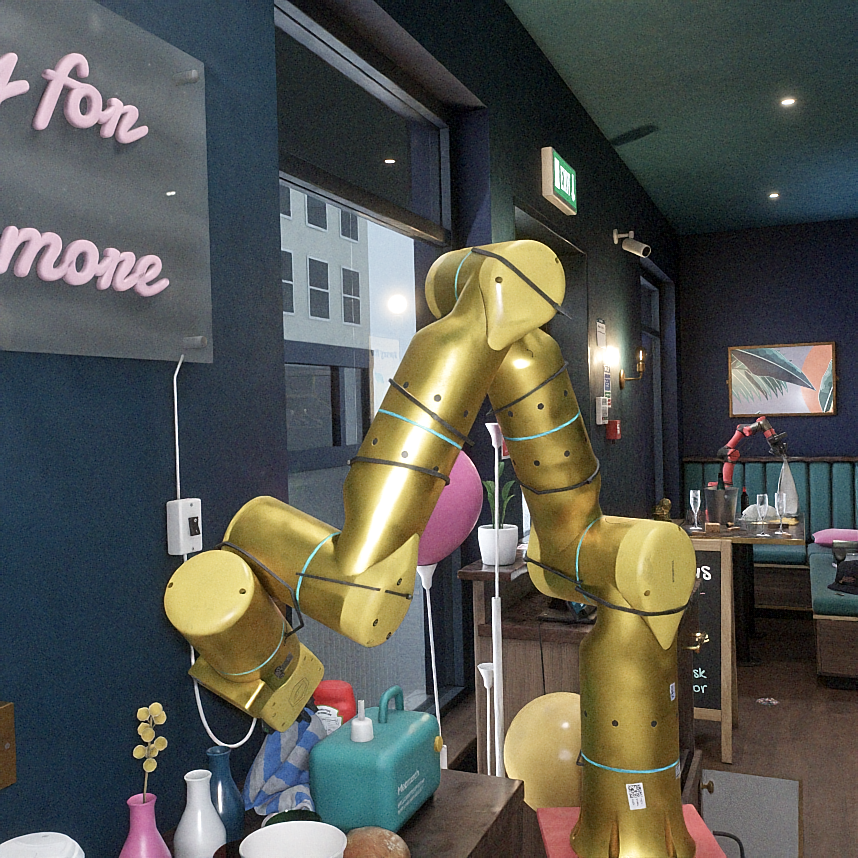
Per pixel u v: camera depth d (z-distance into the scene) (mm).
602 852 1093
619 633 1081
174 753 1244
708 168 4776
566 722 1588
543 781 1560
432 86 2392
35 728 1021
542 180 3102
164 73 1252
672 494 6444
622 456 4411
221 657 955
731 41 3102
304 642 1826
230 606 913
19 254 975
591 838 1110
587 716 1121
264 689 1015
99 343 1125
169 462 1246
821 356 6296
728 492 5214
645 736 1082
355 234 2071
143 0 1214
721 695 3646
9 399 996
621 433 4398
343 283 2012
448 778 1370
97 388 1121
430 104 2430
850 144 4398
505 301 958
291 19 1825
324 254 1934
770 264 6424
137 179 1196
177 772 1249
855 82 3537
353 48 2010
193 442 1296
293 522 985
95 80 1128
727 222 6226
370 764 1155
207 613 912
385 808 1150
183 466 1274
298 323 1828
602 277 4041
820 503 6204
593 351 3834
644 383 5896
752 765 3569
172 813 1238
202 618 910
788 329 6388
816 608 4493
